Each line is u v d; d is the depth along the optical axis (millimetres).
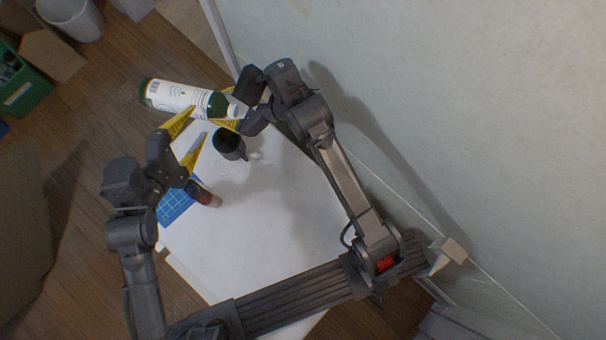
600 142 381
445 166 697
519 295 974
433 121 600
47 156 2102
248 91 718
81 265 1996
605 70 317
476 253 965
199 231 1188
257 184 1214
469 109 504
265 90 747
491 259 915
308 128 665
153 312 652
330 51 675
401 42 498
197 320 1097
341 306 1956
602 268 568
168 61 2199
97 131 2126
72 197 2060
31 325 1943
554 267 690
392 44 517
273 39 837
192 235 1186
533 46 351
